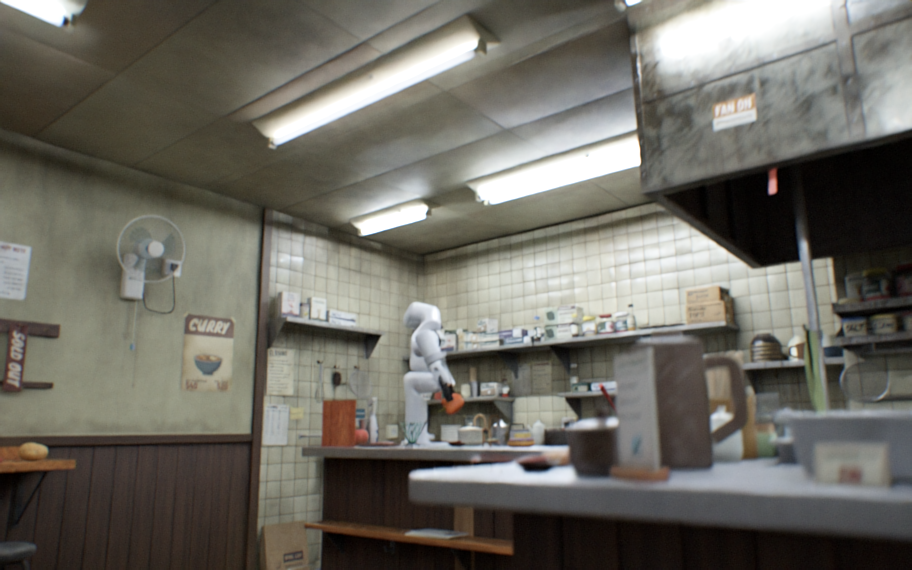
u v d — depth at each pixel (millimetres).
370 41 2320
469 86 2633
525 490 861
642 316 3963
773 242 2992
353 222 4268
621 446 874
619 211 4171
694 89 1976
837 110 1715
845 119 1700
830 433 760
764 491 682
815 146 1735
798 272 3451
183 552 3332
